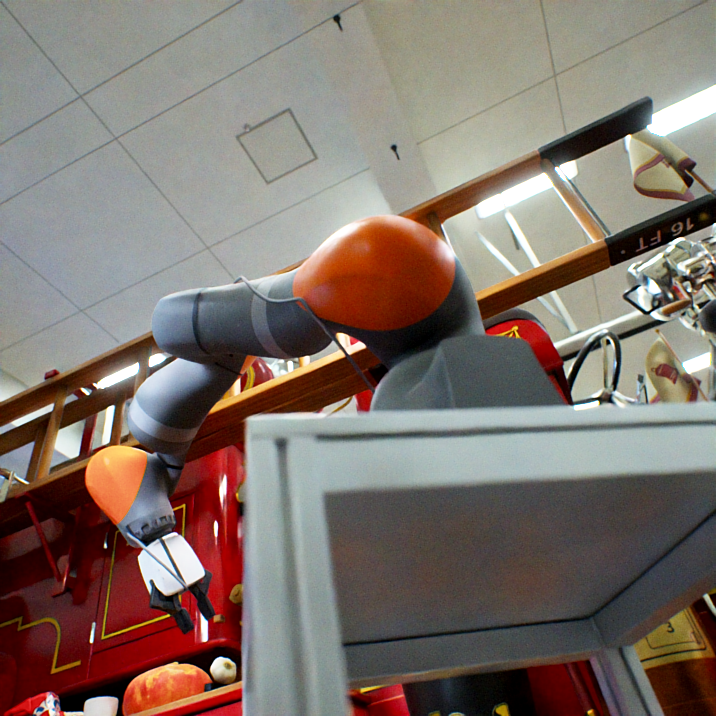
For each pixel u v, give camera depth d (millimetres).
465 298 752
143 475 1164
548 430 390
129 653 1474
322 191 6669
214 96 5735
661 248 2121
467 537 495
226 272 7307
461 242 7497
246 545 448
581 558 568
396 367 637
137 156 6062
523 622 692
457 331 734
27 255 6724
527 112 6330
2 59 5236
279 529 311
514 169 1601
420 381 599
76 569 1718
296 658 274
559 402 517
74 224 6524
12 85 5402
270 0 5202
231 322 916
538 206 7260
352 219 7005
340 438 362
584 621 708
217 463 1750
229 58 5502
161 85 5590
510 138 6527
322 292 747
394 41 5604
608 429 394
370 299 706
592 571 599
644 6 5701
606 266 1345
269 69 5625
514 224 7057
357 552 485
